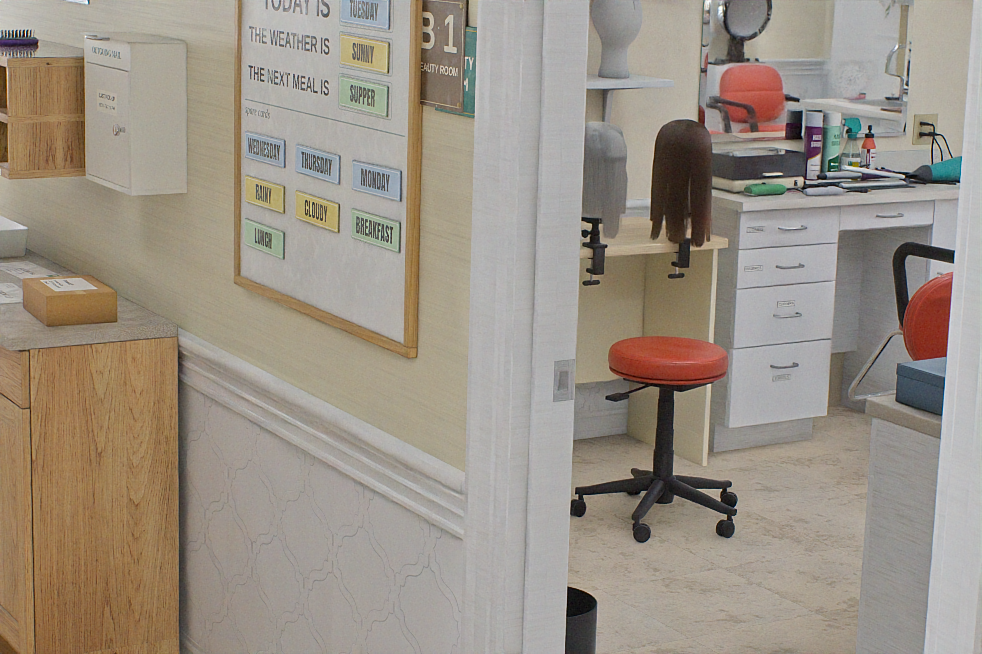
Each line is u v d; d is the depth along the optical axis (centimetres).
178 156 444.9
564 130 327.1
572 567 554.6
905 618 427.6
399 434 367.7
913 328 509.9
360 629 387.6
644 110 679.0
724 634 506.2
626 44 647.9
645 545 575.7
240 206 419.3
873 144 722.4
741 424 671.5
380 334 368.4
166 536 458.8
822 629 511.6
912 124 740.5
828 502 623.0
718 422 673.8
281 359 410.4
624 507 611.8
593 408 691.4
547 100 322.9
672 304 667.5
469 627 346.1
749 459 669.7
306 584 407.7
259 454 423.2
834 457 675.2
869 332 731.3
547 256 328.5
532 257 328.6
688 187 620.5
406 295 356.7
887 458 428.7
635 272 677.5
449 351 348.9
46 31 523.1
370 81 363.9
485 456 337.6
